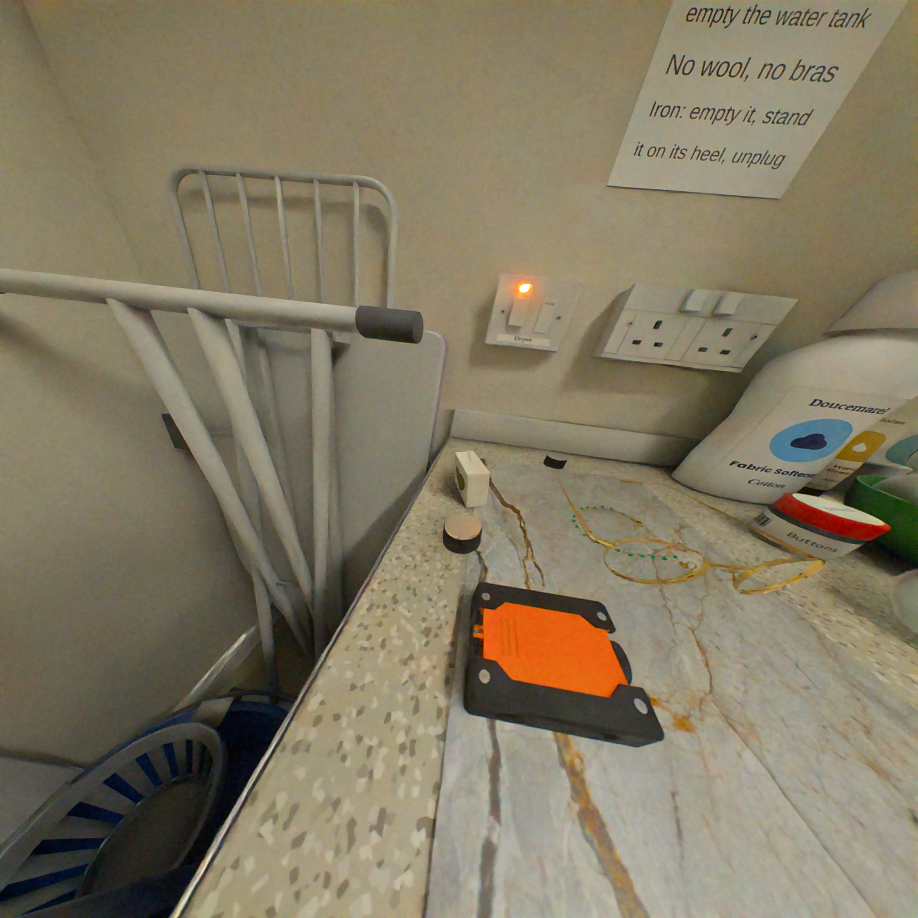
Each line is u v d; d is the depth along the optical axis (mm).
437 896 51
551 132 199
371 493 379
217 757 344
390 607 109
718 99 181
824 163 191
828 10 158
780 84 174
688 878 56
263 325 255
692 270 233
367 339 275
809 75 171
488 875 54
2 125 202
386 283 270
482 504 188
